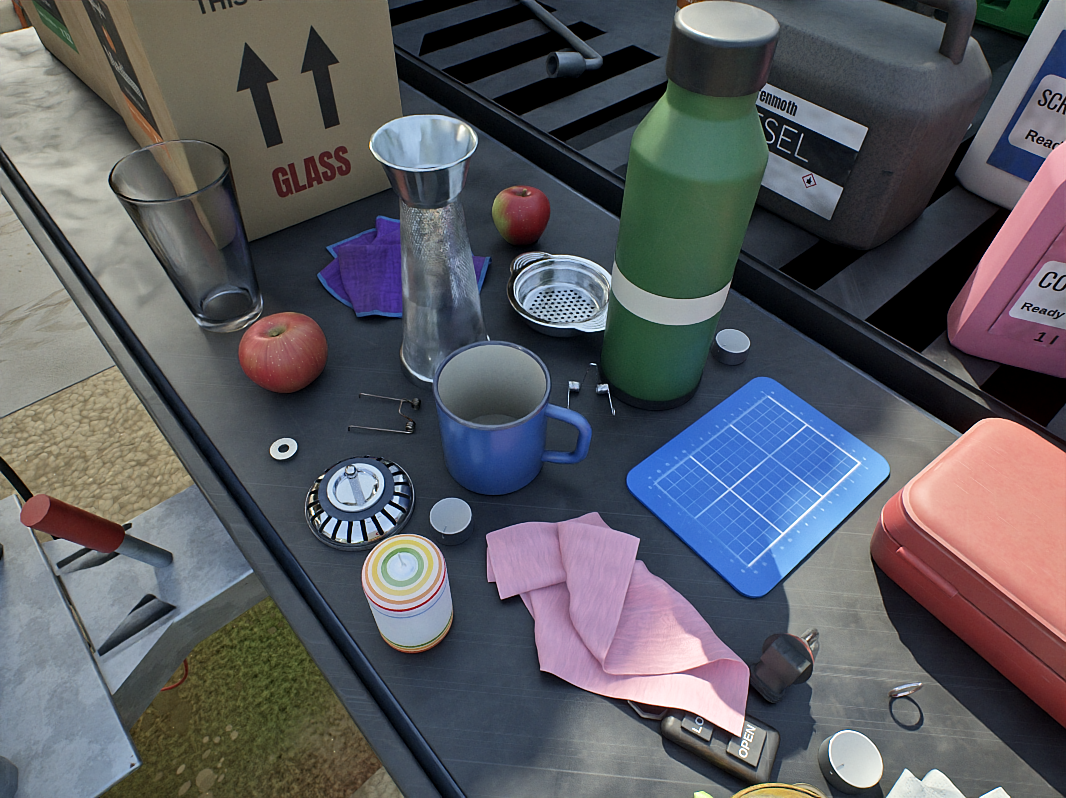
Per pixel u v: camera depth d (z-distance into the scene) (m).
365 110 0.704
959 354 0.610
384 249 0.649
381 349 0.619
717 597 0.472
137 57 0.586
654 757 0.406
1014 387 0.586
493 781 0.396
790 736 0.415
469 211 0.758
